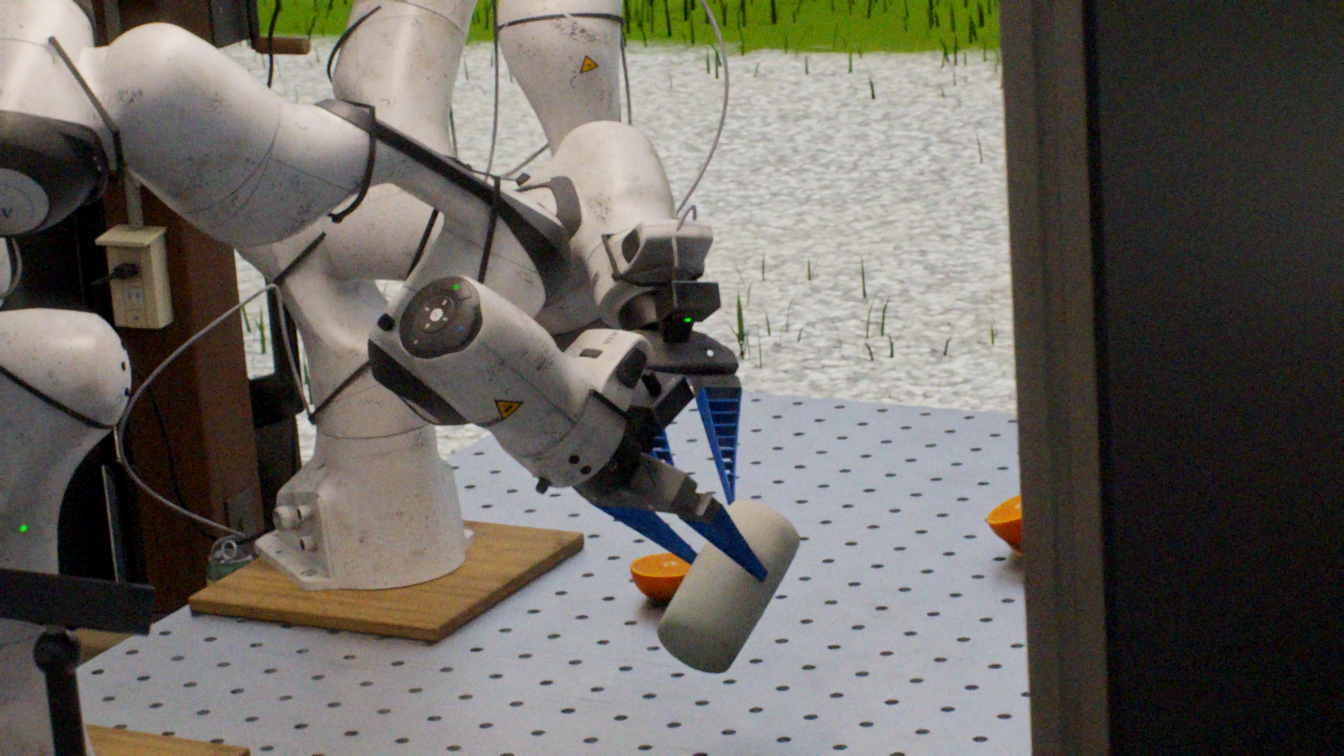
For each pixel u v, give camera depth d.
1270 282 1.684
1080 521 1.514
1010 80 1.471
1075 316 1.487
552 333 2.910
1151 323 1.532
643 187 2.818
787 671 2.829
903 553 3.099
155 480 4.388
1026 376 1.507
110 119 2.276
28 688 2.587
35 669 2.589
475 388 2.425
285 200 2.361
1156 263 1.533
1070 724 1.555
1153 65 1.512
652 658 2.881
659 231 2.736
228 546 4.399
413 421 3.050
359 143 2.406
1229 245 1.623
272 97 2.361
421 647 2.947
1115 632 1.521
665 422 2.566
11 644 2.573
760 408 3.583
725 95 3.043
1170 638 1.585
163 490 4.386
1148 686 1.562
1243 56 1.623
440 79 3.049
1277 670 1.738
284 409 5.158
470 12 3.098
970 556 3.078
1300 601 1.766
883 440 3.442
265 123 2.339
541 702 2.800
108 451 4.997
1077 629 1.529
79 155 2.270
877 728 2.693
